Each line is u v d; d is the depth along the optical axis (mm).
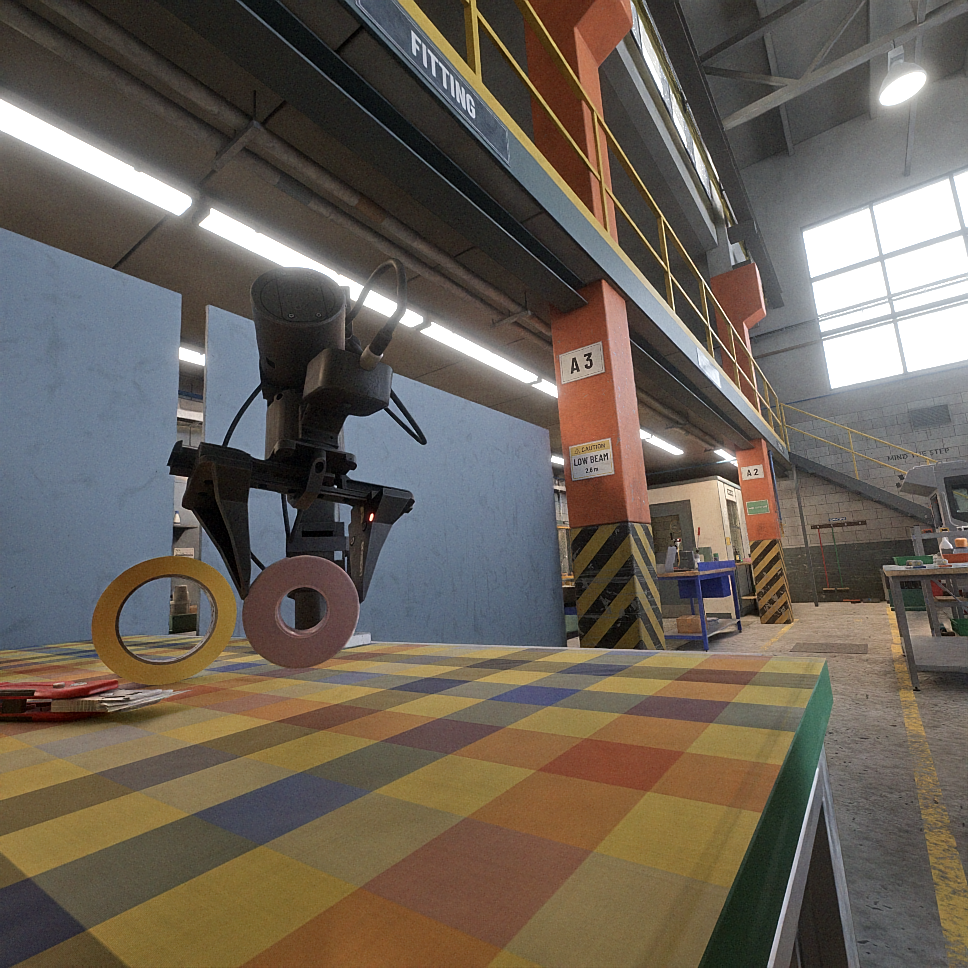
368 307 3557
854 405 10841
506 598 2763
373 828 173
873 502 10493
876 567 10360
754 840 155
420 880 142
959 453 9804
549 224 2823
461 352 4368
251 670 529
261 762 247
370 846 162
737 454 8360
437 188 2317
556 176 2933
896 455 10353
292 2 1671
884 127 11026
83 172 2283
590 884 135
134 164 2147
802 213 11779
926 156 10555
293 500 381
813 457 11178
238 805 199
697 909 123
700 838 154
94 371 1394
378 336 313
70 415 1336
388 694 376
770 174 12262
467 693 364
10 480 1223
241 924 128
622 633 3065
